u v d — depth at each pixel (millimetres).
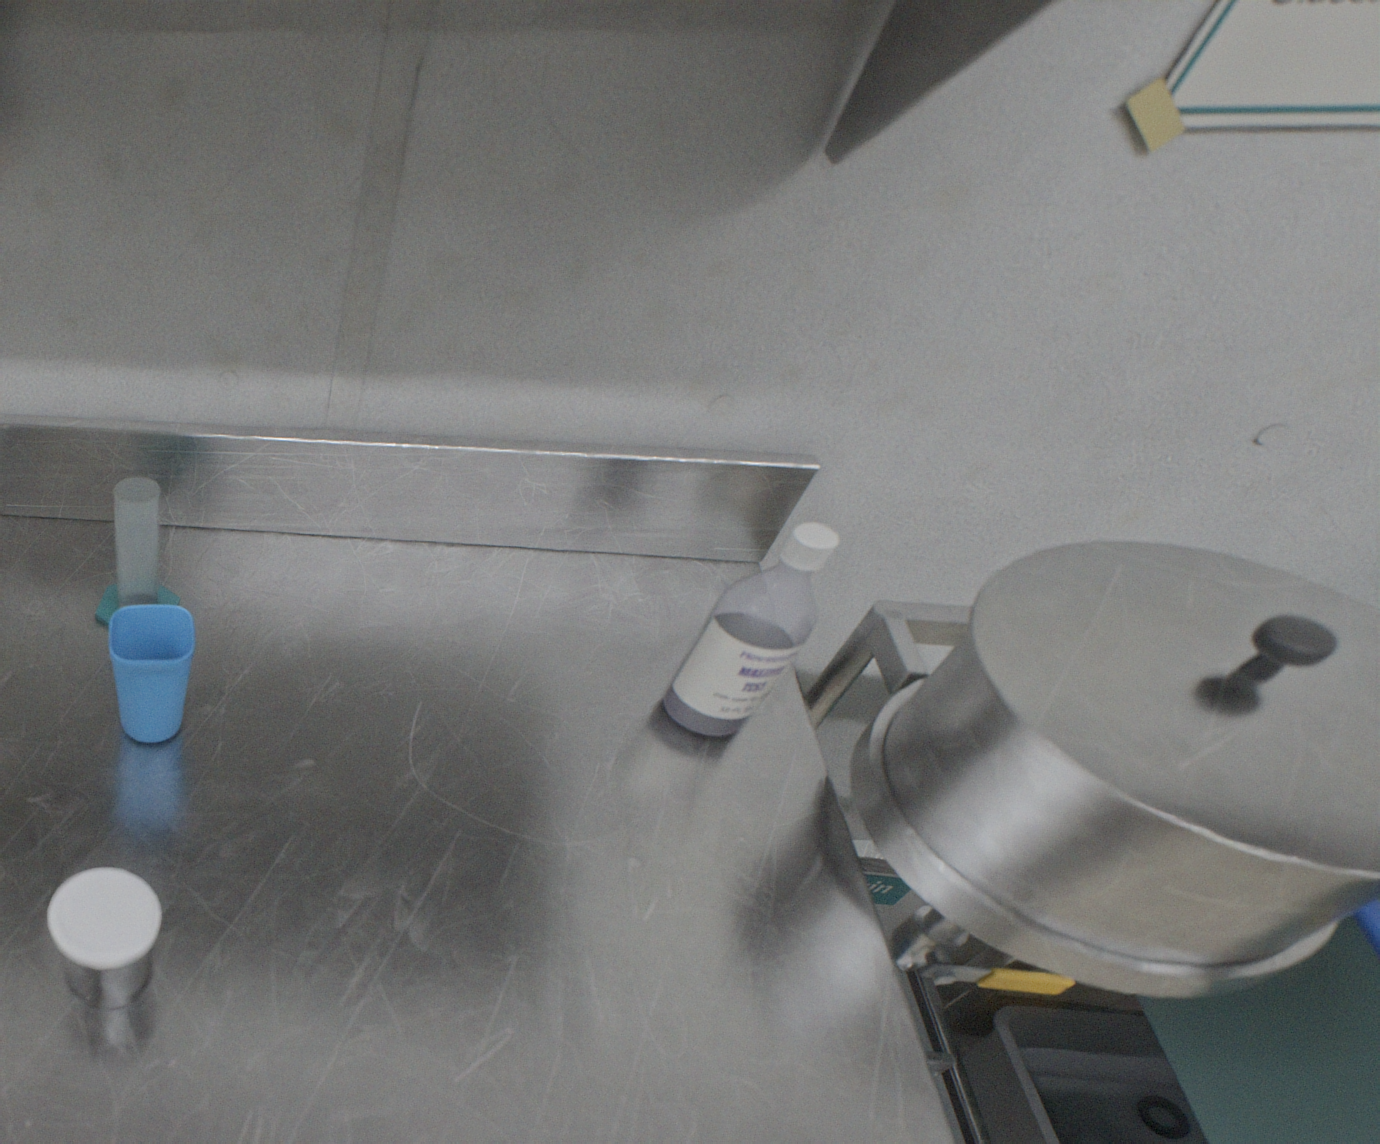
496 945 702
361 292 809
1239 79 626
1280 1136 854
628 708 826
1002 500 868
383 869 743
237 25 684
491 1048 658
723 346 802
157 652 807
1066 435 817
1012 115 660
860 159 691
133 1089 651
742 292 769
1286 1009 860
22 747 827
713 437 862
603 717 821
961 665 655
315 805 780
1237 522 852
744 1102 630
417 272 793
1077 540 887
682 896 719
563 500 902
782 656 731
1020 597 646
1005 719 611
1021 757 605
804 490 861
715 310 782
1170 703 582
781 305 772
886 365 795
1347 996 815
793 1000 669
